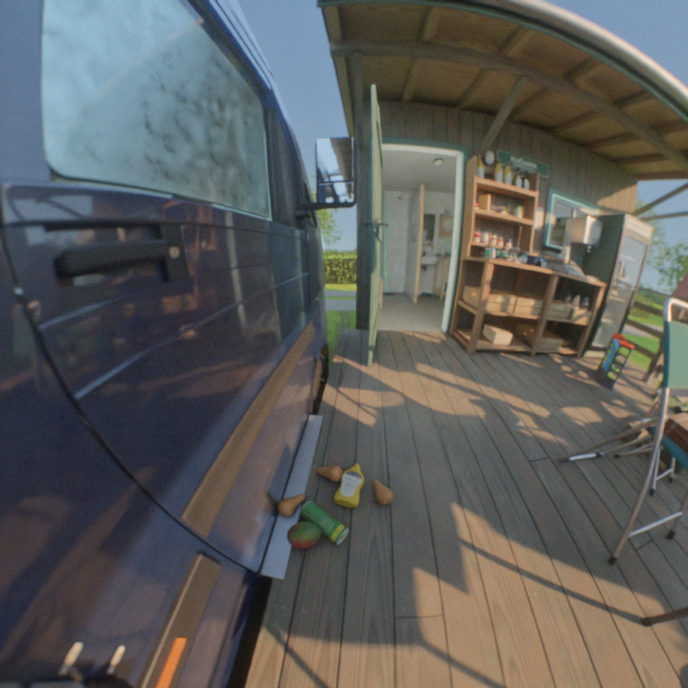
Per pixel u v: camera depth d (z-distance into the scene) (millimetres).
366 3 378
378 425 1113
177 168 280
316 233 1183
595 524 434
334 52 707
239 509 432
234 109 383
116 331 180
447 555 512
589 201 1399
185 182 310
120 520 148
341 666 253
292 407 889
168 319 265
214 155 370
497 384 1403
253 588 430
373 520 657
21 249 67
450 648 265
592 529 423
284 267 735
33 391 87
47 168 66
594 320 1532
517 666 176
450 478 790
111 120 129
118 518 146
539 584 346
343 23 550
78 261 115
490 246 1652
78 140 102
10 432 63
